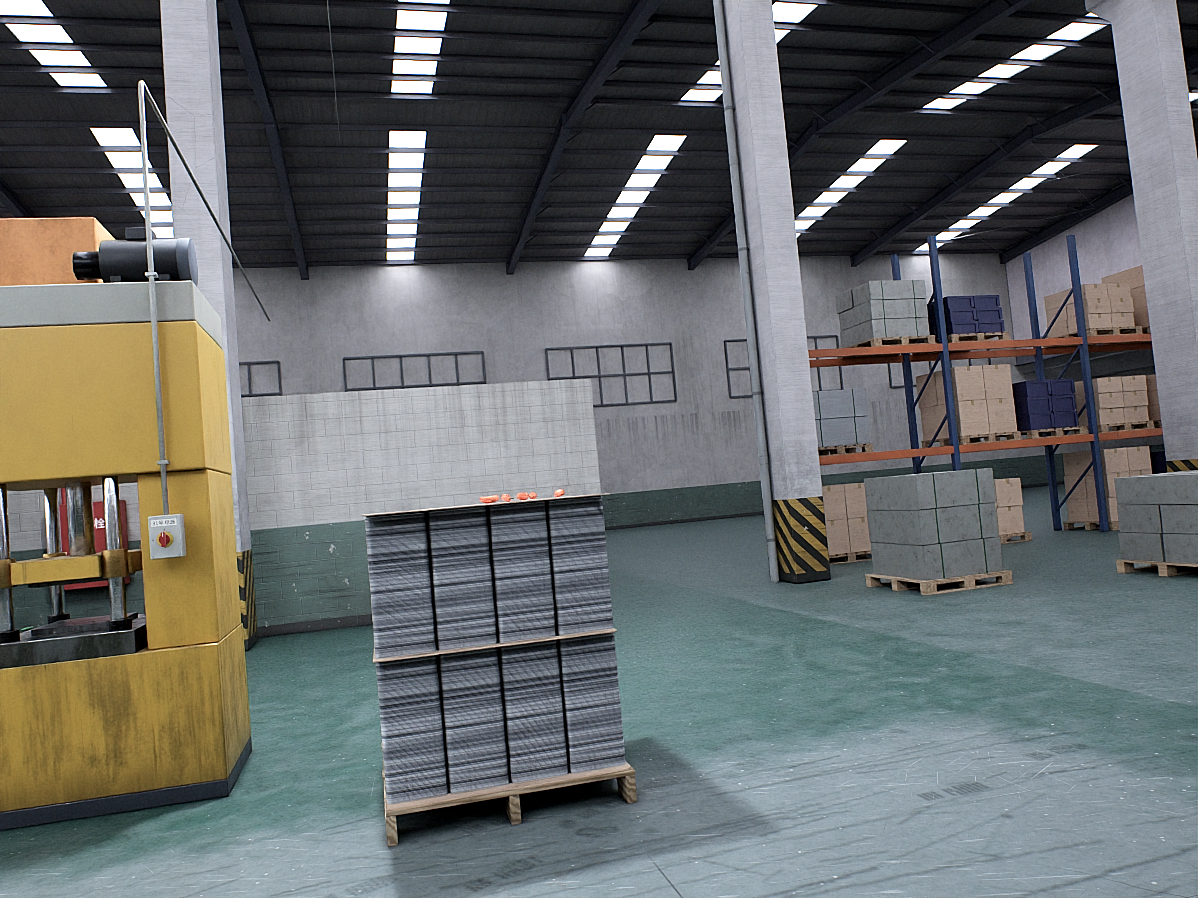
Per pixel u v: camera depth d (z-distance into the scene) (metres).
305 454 10.123
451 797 3.473
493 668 3.591
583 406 10.977
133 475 4.305
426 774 3.497
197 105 9.119
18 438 4.047
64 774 3.998
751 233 10.902
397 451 10.381
